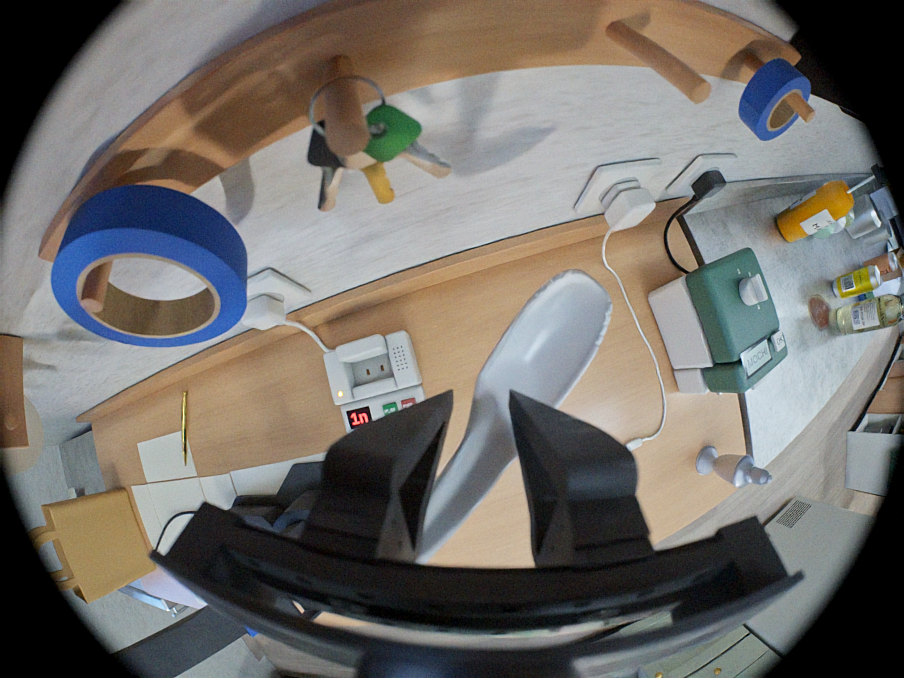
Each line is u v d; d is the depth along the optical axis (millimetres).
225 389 408
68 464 467
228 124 90
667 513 341
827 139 178
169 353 327
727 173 296
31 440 111
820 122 144
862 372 1035
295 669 1060
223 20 54
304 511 295
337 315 398
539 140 194
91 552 225
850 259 358
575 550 51
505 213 299
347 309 389
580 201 297
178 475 390
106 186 74
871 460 679
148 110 66
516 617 55
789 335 358
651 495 348
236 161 111
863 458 770
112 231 64
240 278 124
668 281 390
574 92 148
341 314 400
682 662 555
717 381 276
